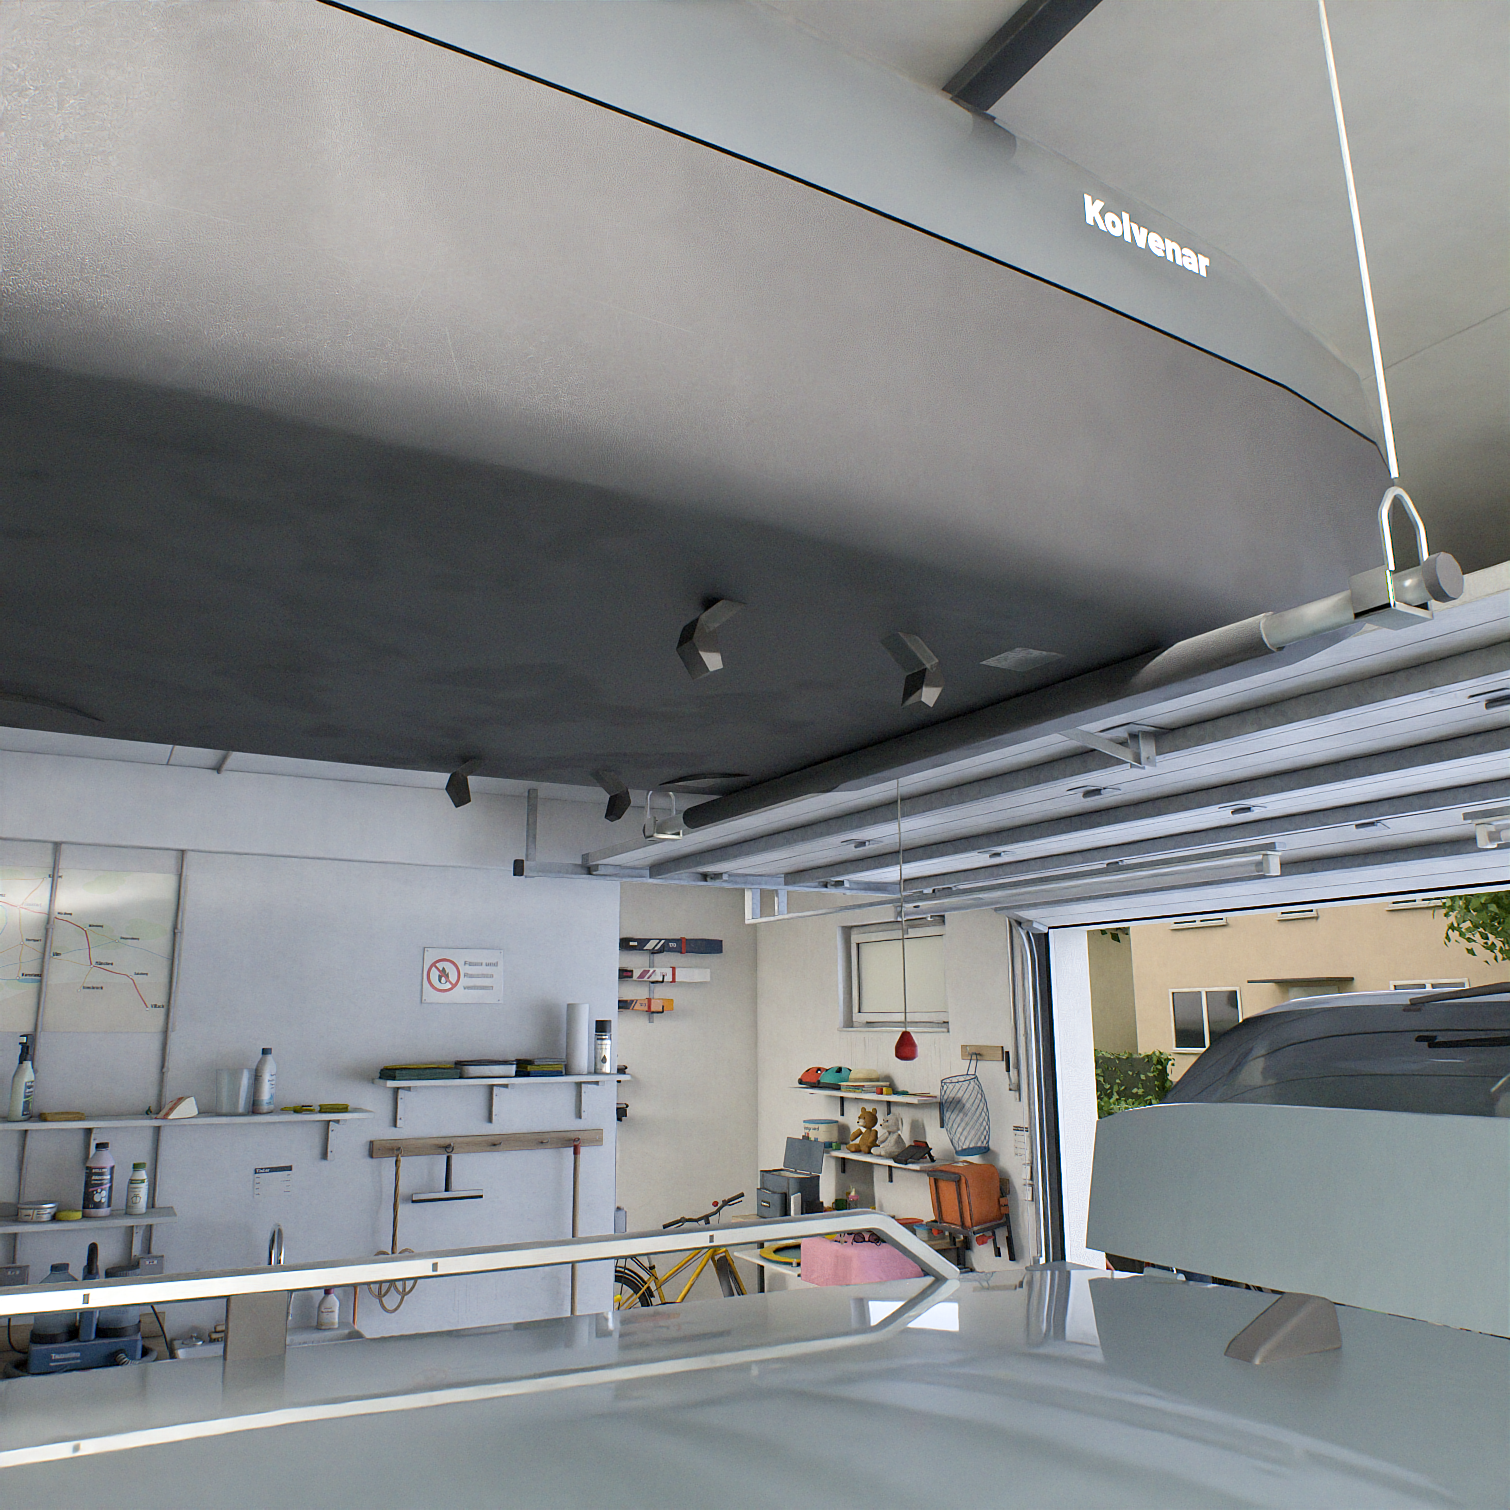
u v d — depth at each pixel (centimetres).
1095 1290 151.7
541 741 105.4
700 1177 723.1
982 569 67.4
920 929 635.7
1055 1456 87.7
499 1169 429.6
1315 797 308.6
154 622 73.4
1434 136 112.6
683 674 85.1
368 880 426.4
